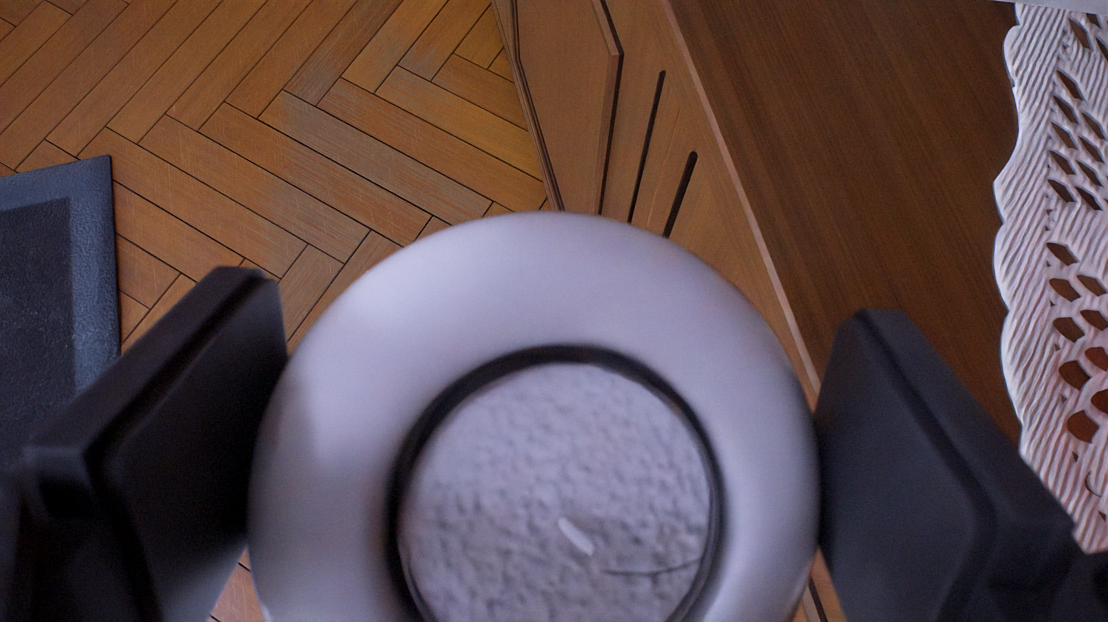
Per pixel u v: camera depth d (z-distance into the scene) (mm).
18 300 937
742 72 291
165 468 71
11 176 1001
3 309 933
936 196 271
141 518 68
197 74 1066
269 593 82
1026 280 258
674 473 89
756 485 89
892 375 81
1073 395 243
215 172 1008
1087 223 265
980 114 283
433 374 81
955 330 253
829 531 94
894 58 293
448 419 84
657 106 367
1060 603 59
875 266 261
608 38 416
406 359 81
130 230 978
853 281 259
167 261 962
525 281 83
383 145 1021
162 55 1078
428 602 84
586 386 87
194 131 1032
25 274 949
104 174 1001
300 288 947
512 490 85
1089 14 300
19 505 59
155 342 77
